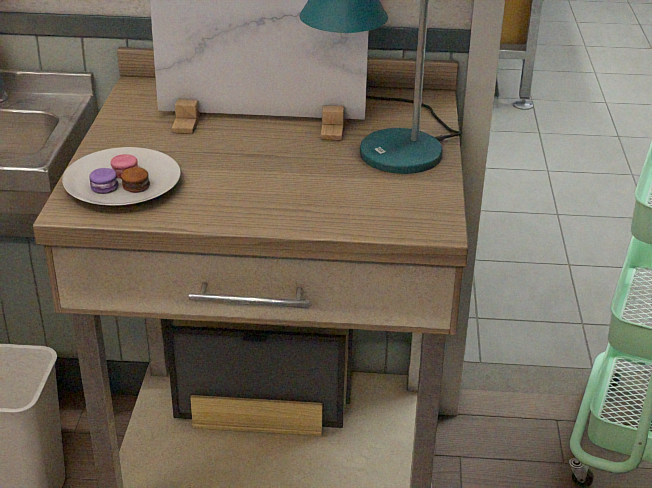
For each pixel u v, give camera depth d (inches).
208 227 64.50
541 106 161.67
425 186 69.17
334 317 68.25
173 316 69.15
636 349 84.78
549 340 112.08
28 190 75.24
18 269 96.10
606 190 139.73
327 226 64.77
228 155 72.51
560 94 165.52
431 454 76.68
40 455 85.51
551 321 114.96
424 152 71.68
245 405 90.79
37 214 76.47
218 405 91.03
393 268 65.71
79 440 98.29
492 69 81.25
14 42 83.34
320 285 66.88
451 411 101.51
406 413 94.56
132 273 67.47
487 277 122.02
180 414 92.68
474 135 84.58
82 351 73.62
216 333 87.16
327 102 75.95
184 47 74.59
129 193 67.43
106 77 84.45
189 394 91.46
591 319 115.34
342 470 88.44
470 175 86.68
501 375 107.20
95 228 64.33
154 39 74.44
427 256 63.59
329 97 75.74
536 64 175.60
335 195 68.02
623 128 155.57
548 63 176.02
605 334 113.09
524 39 157.94
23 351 87.89
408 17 79.85
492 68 81.21
